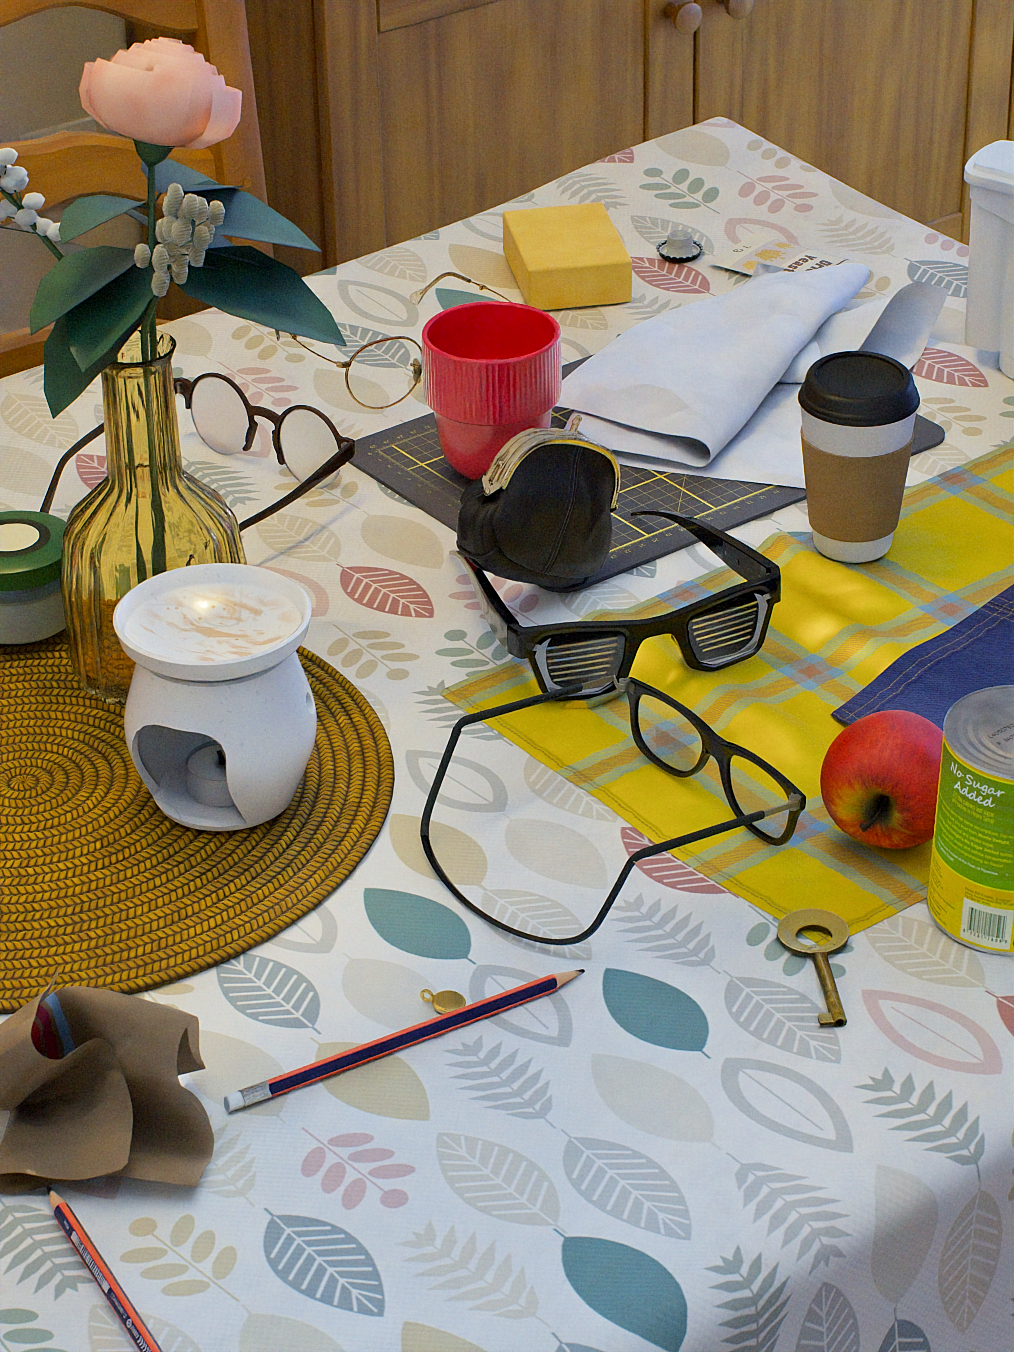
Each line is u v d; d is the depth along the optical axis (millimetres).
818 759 1696
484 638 1810
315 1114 1471
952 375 2064
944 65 3695
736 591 1753
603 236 2172
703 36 3464
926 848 1634
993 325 2049
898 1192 1424
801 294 2077
